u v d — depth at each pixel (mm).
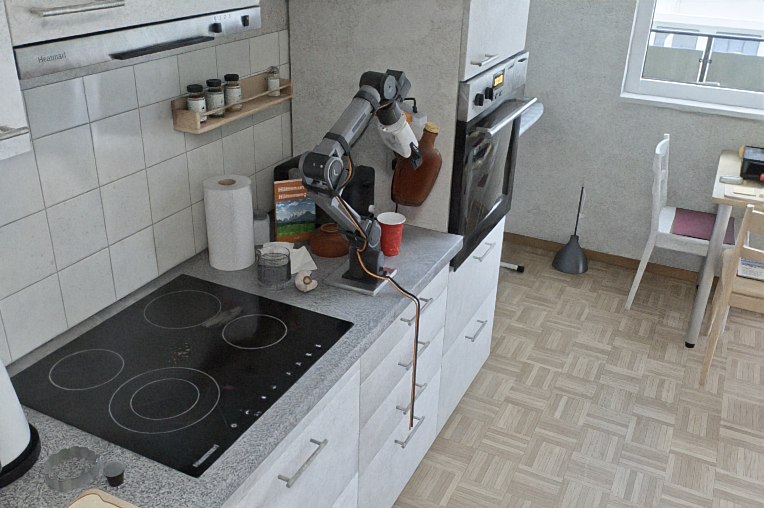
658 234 3383
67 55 1088
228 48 1938
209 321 1683
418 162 1928
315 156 1598
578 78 3761
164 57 1733
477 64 1990
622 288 3806
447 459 2589
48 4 1041
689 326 3264
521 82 2464
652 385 3030
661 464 2597
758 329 3466
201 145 1925
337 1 2063
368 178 2133
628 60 3689
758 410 2897
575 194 4010
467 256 2331
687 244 3346
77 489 1201
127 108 1657
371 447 1955
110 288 1734
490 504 2400
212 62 1891
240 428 1345
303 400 1433
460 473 2527
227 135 2018
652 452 2653
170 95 1776
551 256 4134
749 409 2901
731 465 2602
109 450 1288
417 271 1953
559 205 4077
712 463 2609
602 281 3872
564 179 4005
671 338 3370
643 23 3595
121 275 1759
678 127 3634
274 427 1357
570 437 2716
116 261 1733
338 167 1598
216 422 1358
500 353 3217
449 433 2718
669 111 3624
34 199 1481
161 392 1436
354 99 1687
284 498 1532
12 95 1021
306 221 2091
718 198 2952
